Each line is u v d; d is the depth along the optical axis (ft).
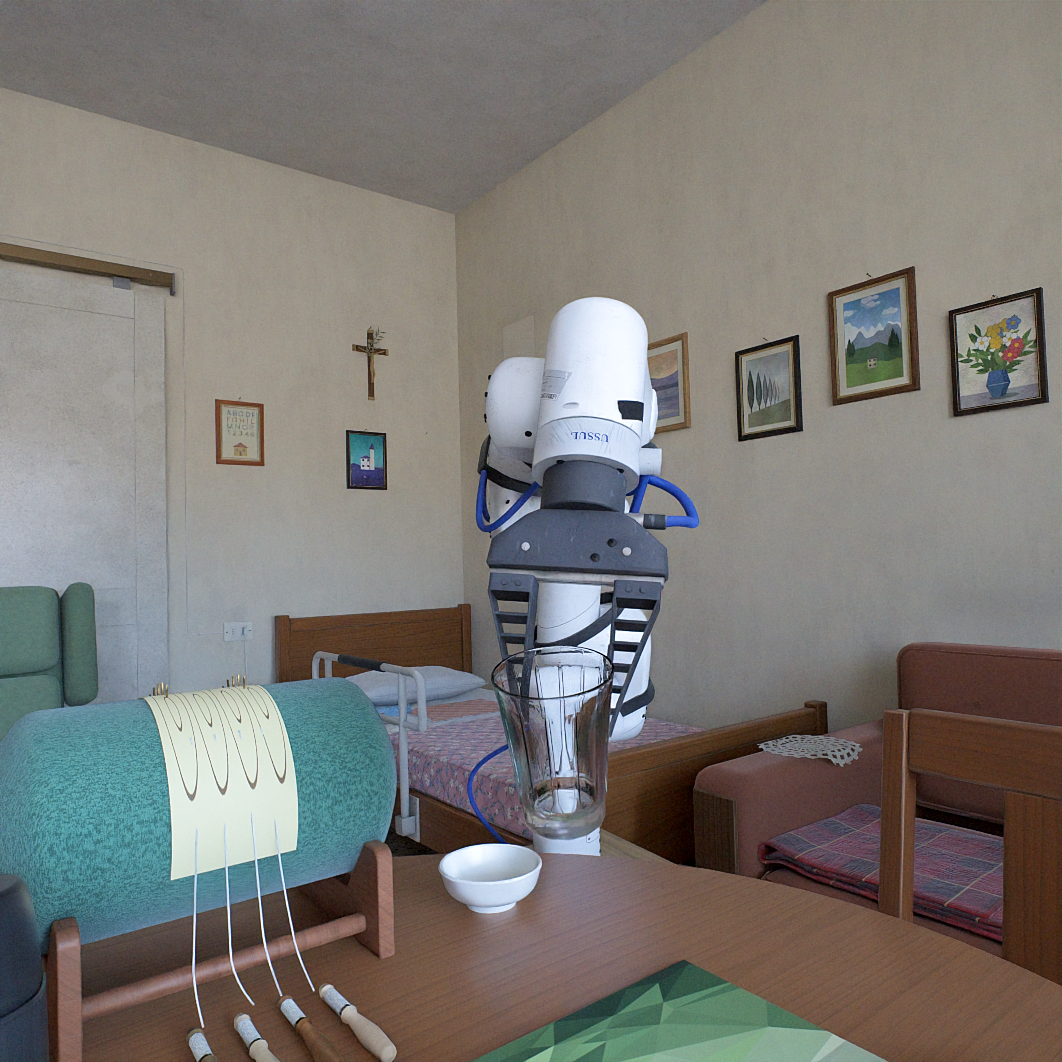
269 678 11.110
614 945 2.084
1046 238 6.259
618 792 6.056
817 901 2.313
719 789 5.373
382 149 11.159
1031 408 6.352
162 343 10.209
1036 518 6.326
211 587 10.687
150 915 1.838
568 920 2.237
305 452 11.569
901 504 7.212
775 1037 1.649
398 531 12.437
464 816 7.182
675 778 6.443
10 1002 1.121
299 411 11.540
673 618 9.429
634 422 1.787
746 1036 1.655
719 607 8.880
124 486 9.887
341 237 12.055
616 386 1.774
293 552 11.397
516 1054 1.617
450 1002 1.833
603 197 10.391
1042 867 2.894
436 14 8.426
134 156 10.317
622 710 3.588
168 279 10.279
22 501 9.219
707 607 9.017
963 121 6.761
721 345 8.850
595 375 1.771
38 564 9.290
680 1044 1.635
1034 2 6.313
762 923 2.185
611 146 10.267
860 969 1.926
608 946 2.080
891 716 3.381
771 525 8.330
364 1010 1.808
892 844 3.310
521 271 11.830
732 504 8.734
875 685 7.413
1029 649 5.607
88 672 7.707
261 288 11.273
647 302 9.760
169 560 10.378
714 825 5.355
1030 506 6.360
